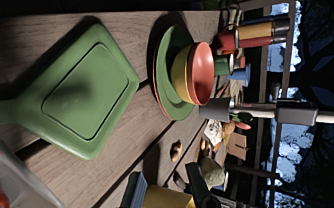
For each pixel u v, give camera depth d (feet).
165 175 1.374
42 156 0.591
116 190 0.915
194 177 0.474
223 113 1.749
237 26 3.153
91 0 3.264
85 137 0.694
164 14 1.189
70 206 0.693
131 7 4.005
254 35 3.044
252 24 3.002
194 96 1.107
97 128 0.742
